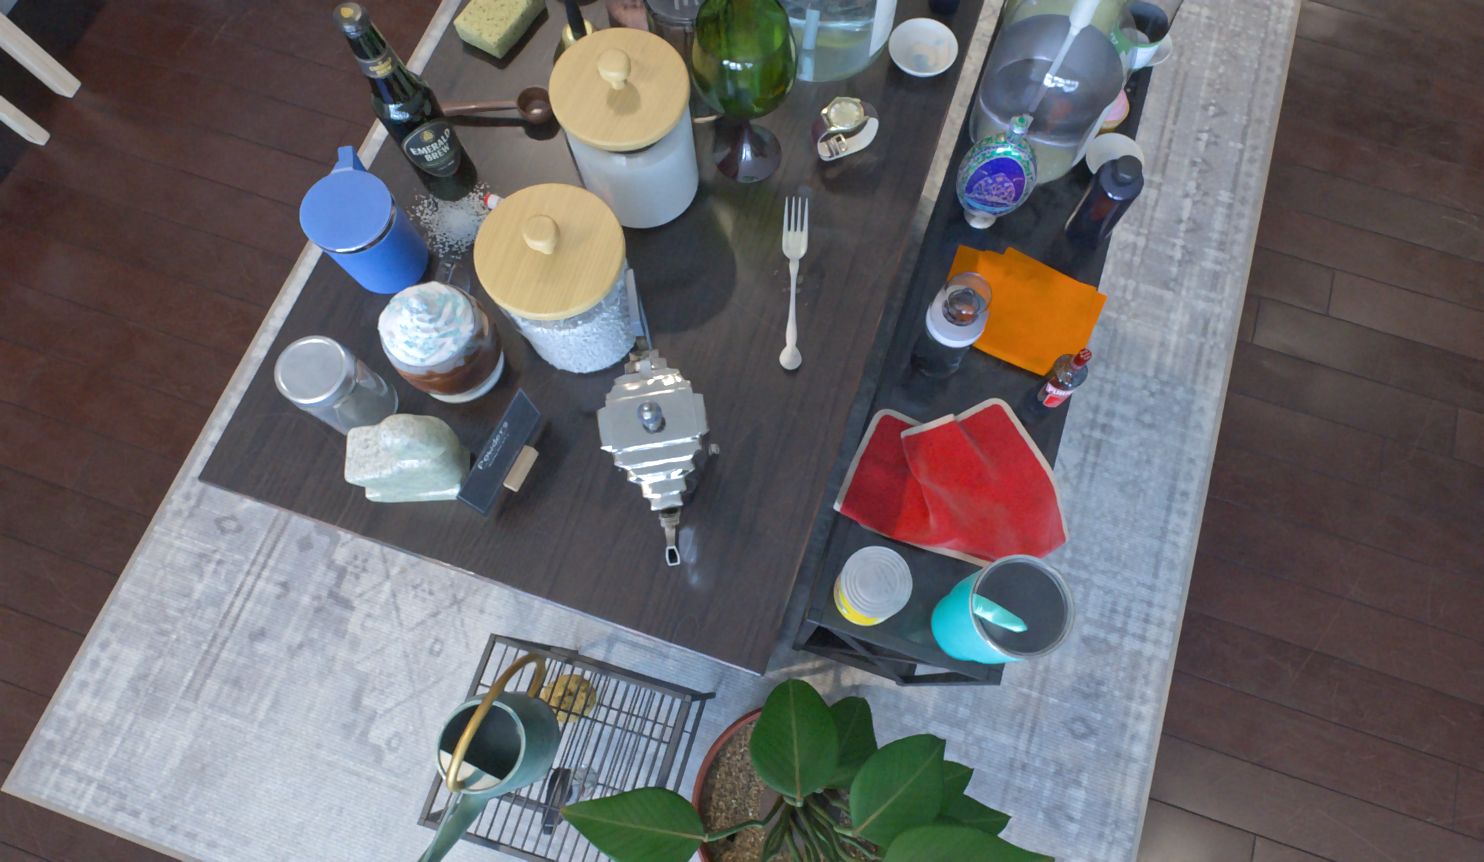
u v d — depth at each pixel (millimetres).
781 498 809
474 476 725
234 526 1687
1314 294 1867
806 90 943
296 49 2024
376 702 1595
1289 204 1932
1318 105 2011
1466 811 1564
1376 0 2103
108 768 1556
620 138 743
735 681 1613
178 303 1831
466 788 959
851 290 873
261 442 819
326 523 797
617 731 1585
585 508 804
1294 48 2058
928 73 925
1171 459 1749
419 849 1523
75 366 1786
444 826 962
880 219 897
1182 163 1955
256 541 1679
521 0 940
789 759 984
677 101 755
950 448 993
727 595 782
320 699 1595
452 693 1601
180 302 1831
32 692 1597
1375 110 2008
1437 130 1994
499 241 713
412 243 832
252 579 1658
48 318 1817
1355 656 1643
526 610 1647
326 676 1607
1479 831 1555
